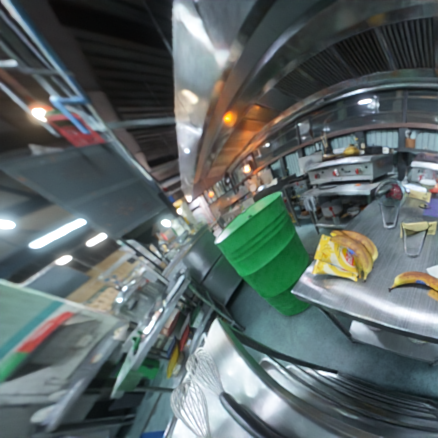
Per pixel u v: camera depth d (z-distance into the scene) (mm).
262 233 547
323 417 102
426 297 409
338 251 391
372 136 1391
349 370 876
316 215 1720
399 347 839
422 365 918
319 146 1530
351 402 327
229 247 414
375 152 1135
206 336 104
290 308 1017
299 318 1072
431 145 1381
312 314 1104
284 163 1700
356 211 1670
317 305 413
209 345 93
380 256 502
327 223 1659
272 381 113
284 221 690
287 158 1649
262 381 98
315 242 1689
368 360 927
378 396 528
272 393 93
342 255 398
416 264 484
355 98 1857
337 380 554
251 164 2204
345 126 2386
